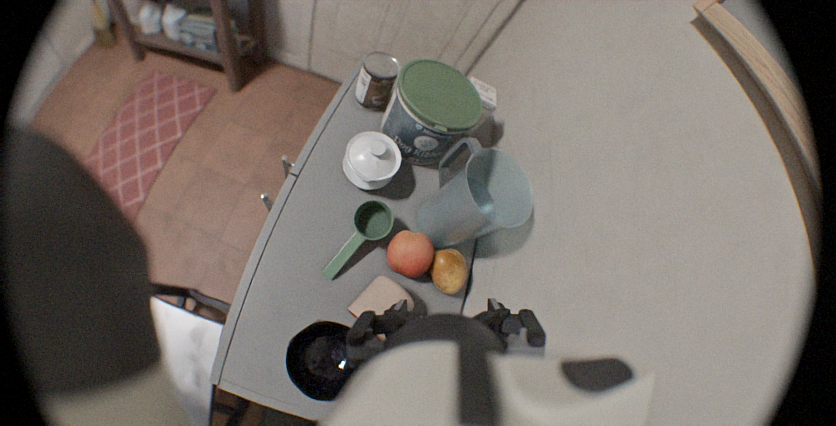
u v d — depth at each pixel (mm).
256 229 1146
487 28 971
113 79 967
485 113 550
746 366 77
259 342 366
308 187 466
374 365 88
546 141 454
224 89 1255
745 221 112
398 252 424
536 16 664
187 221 1027
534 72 580
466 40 1068
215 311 977
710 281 134
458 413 50
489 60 989
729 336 101
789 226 69
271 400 343
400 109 440
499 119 696
